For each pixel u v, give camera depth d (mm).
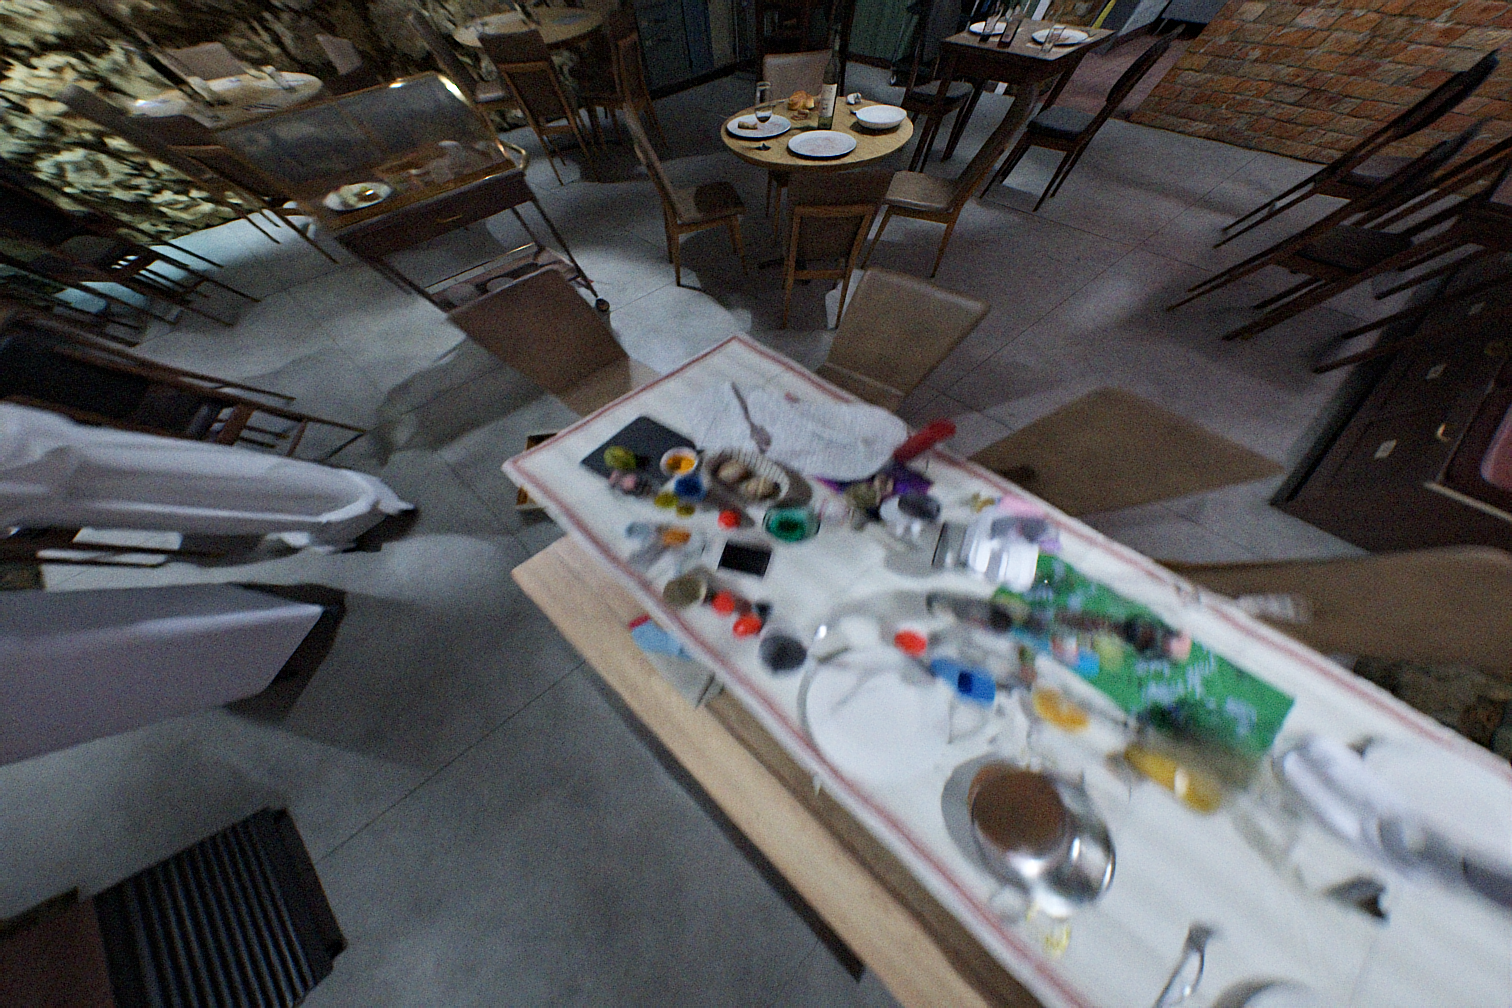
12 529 1070
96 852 1060
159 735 1190
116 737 1192
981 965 623
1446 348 1485
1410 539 1204
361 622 1332
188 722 1204
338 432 1743
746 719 798
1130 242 2197
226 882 909
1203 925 442
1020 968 433
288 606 1207
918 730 541
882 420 798
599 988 905
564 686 1213
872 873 681
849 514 617
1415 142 2262
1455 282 1806
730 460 761
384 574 1413
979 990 611
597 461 784
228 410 1833
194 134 1649
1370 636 736
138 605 1021
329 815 1080
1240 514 1401
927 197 1729
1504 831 470
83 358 1025
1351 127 2353
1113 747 530
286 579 1417
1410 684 1043
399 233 1254
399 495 1572
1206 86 2565
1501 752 866
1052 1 2686
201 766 1147
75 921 746
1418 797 488
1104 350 1809
